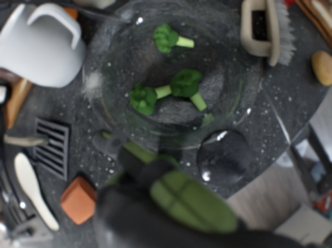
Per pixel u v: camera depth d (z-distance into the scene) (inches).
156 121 7.39
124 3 7.75
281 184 39.10
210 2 7.15
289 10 6.39
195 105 6.72
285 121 6.68
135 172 2.72
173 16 7.38
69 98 7.98
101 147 3.48
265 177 39.98
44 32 3.91
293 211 37.64
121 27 7.70
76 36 5.18
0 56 2.17
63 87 8.06
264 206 39.61
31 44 3.55
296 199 37.79
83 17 8.11
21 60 3.58
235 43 7.01
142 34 7.54
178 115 7.29
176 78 5.91
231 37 7.03
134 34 7.59
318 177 30.15
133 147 3.07
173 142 7.30
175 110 7.31
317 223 20.72
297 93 6.56
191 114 7.23
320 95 6.26
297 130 6.56
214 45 7.14
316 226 20.06
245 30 5.99
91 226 7.80
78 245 8.02
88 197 6.97
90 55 7.87
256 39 6.86
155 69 7.43
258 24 6.82
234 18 7.00
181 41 6.44
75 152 7.88
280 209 38.64
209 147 6.85
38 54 4.28
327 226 14.77
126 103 7.56
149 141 7.41
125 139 3.26
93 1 6.67
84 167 7.80
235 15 6.99
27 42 3.26
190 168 7.20
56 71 6.06
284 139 6.67
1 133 9.29
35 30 3.32
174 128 7.30
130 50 7.59
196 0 7.24
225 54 7.07
